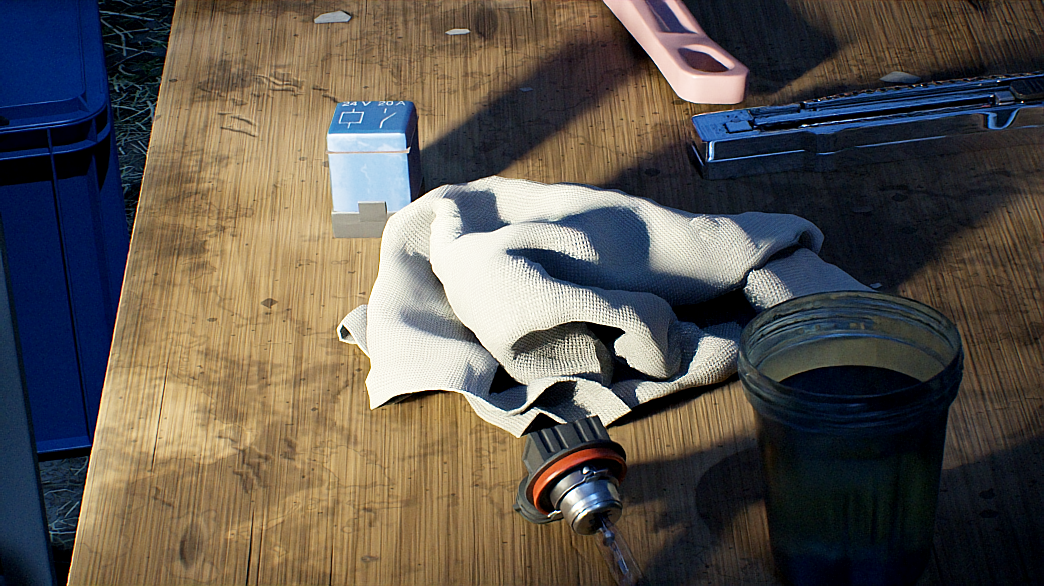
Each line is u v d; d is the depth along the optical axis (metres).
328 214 1.117
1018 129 1.133
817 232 1.048
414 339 0.988
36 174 2.505
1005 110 1.129
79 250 2.543
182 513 0.942
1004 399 0.977
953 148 1.132
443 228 1.022
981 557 0.898
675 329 0.990
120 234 2.575
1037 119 1.132
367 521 0.933
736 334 1.017
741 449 0.958
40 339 2.575
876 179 1.119
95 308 2.572
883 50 1.219
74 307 2.551
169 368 1.022
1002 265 1.056
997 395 0.979
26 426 1.997
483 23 1.263
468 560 0.911
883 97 1.146
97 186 2.517
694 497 0.935
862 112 1.138
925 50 1.217
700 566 0.902
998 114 1.129
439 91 1.206
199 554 0.921
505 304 0.969
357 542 0.923
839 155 1.124
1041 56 1.207
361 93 1.209
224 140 1.177
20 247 2.533
